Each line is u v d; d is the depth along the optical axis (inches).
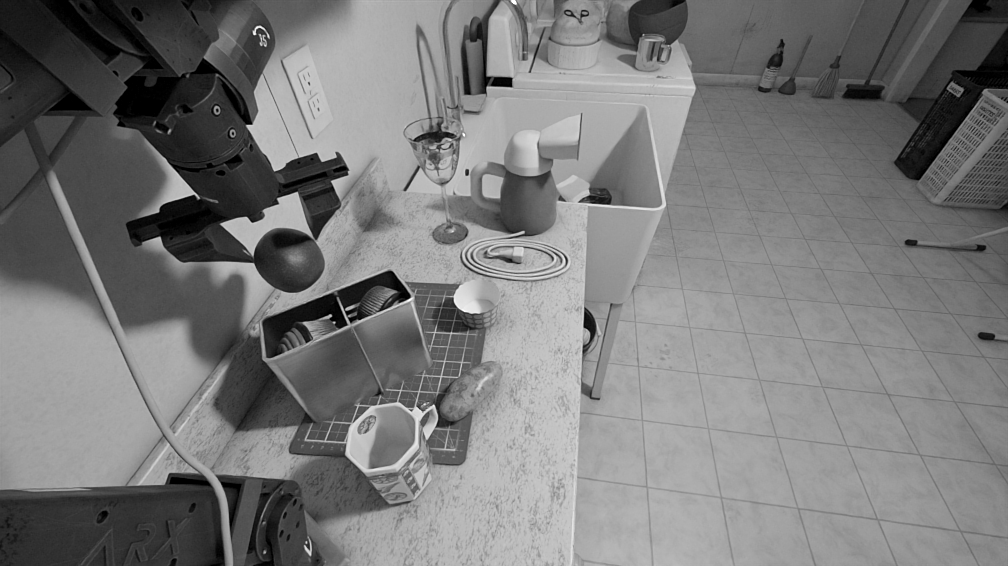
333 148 28.11
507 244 30.40
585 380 62.97
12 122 6.50
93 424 14.90
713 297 74.60
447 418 20.35
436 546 17.26
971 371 63.49
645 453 55.18
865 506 50.46
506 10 49.78
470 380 21.03
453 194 37.97
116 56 7.94
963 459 54.28
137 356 16.24
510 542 17.34
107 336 15.09
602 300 45.65
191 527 10.33
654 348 66.96
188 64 9.01
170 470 17.36
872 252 82.67
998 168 85.67
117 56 7.94
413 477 17.13
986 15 119.16
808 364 64.61
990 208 92.21
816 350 66.42
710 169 105.13
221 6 10.59
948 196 91.53
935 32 118.59
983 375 62.98
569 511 18.14
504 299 26.91
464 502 18.43
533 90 53.02
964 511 49.99
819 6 124.80
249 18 11.13
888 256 81.81
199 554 10.63
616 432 57.23
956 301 73.43
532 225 30.64
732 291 75.59
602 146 55.03
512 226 31.13
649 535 48.50
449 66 39.88
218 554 11.28
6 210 10.17
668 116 52.99
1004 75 90.81
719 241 85.44
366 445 17.94
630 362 65.14
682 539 48.19
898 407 59.46
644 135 48.64
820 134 117.80
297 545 14.14
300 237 16.36
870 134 117.54
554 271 28.48
